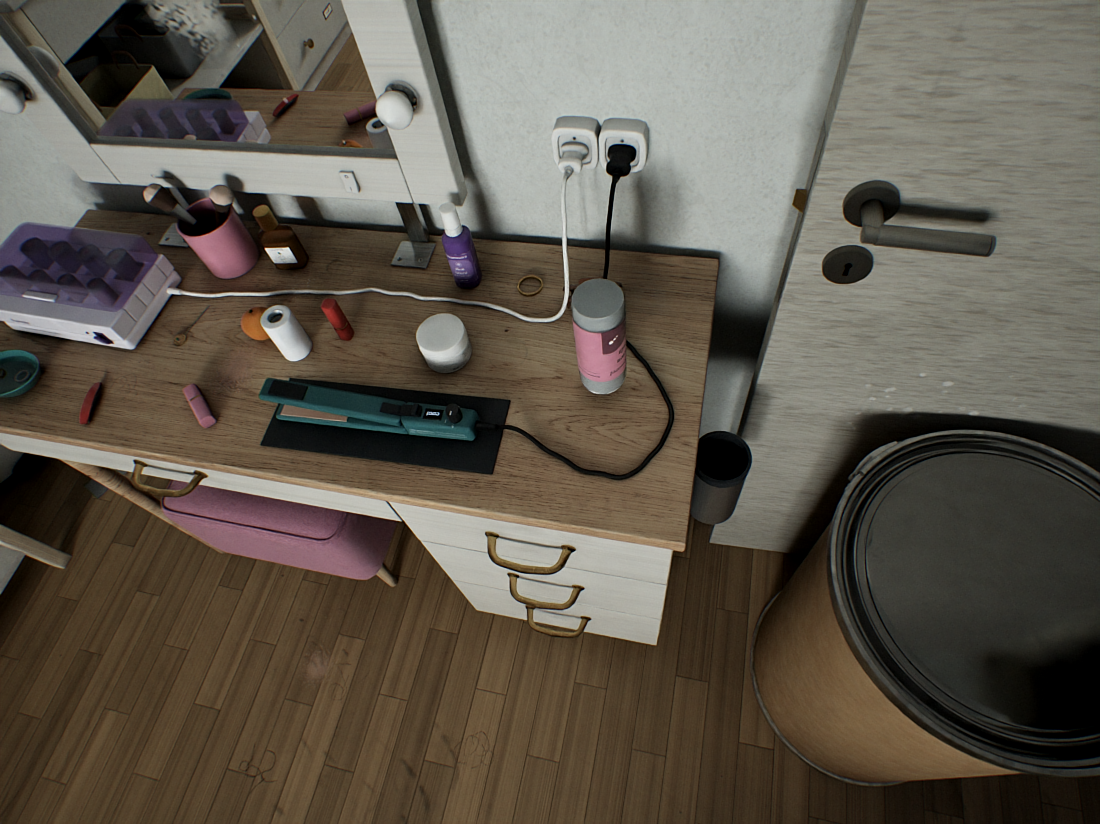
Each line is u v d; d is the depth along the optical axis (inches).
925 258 26.86
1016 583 30.64
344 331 36.95
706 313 35.98
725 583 57.56
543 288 38.14
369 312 38.62
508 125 34.11
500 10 28.94
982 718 28.08
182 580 63.07
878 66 20.57
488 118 34.00
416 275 39.74
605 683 54.38
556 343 36.00
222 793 53.02
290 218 44.20
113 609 62.26
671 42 28.54
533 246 39.95
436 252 40.57
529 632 57.19
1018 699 28.17
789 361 34.43
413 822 50.58
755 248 37.71
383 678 56.44
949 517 32.60
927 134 22.22
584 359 30.53
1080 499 32.33
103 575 64.21
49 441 37.29
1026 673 28.66
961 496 33.08
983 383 33.06
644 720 52.62
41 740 56.64
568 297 36.14
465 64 31.59
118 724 56.69
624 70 30.14
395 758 53.08
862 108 21.86
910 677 29.10
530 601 40.95
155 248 43.65
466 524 35.31
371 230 43.52
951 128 21.87
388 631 58.50
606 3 27.70
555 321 36.79
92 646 60.58
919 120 21.85
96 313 37.59
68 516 68.12
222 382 37.10
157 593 62.64
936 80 20.61
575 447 32.60
